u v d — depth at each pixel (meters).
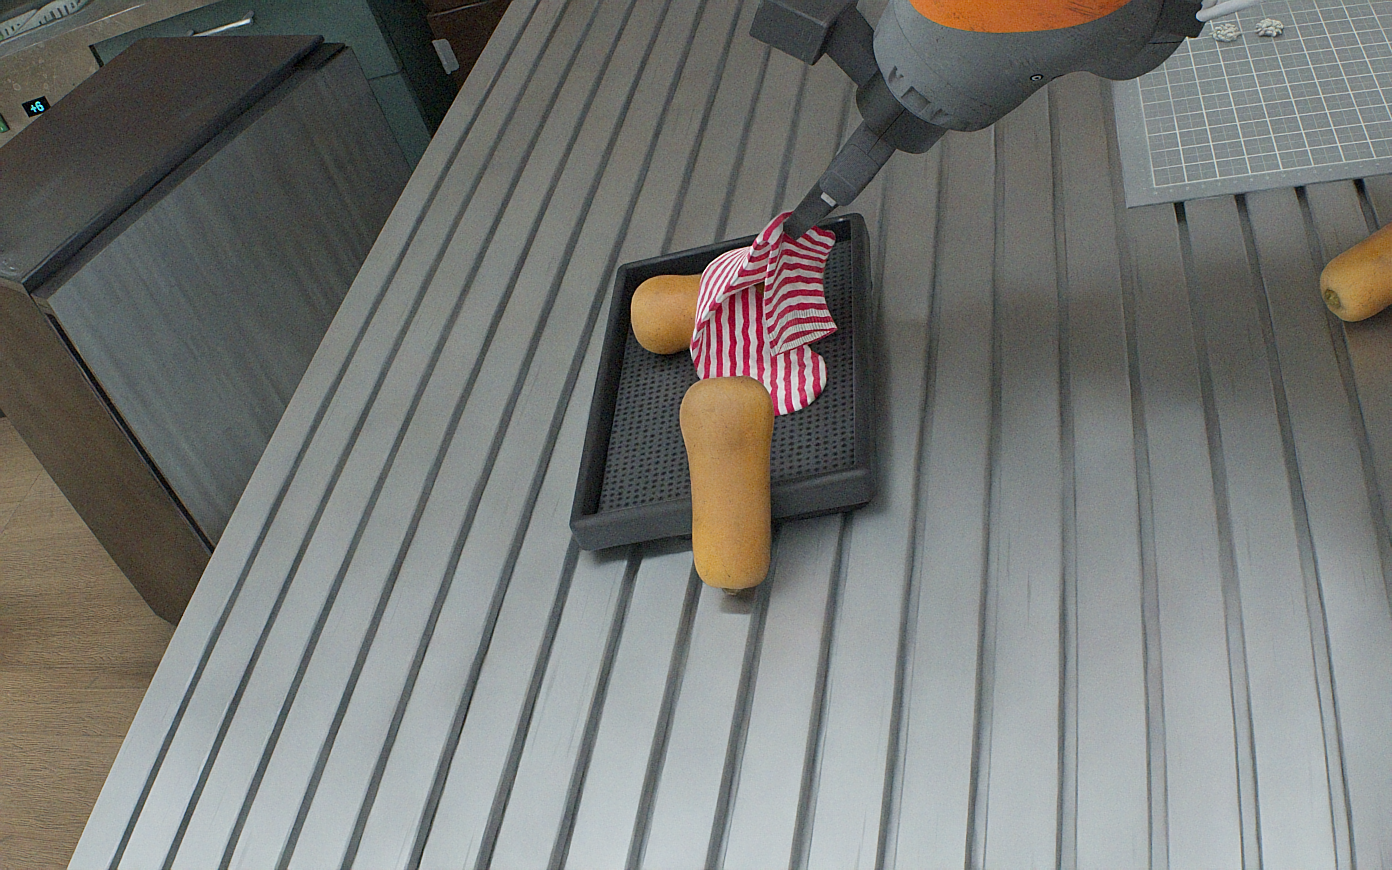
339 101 1.853
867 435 0.951
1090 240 1.082
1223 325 0.969
